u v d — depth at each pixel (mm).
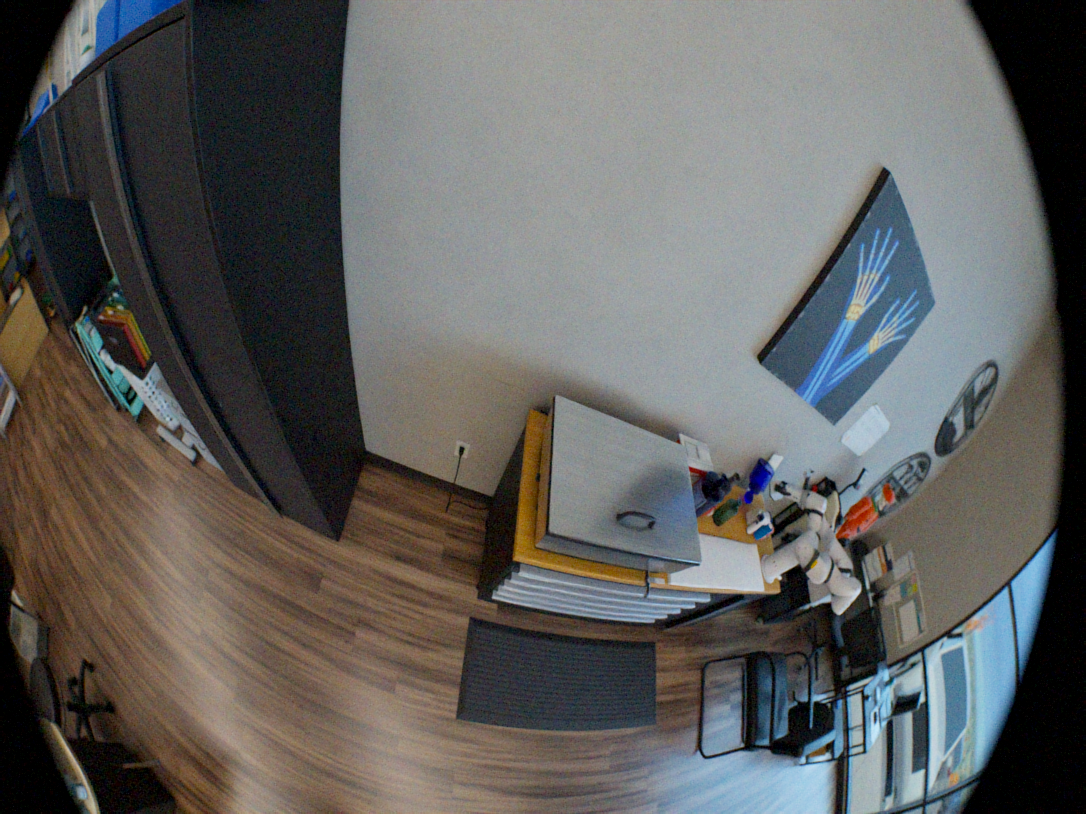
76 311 597
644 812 1166
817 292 712
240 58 256
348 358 1179
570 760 1291
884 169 408
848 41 274
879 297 628
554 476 852
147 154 229
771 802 1181
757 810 1153
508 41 526
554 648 1597
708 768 1354
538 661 1536
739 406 1136
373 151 704
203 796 477
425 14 485
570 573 1016
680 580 1035
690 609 1357
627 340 1022
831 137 454
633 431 1038
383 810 907
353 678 1201
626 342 1028
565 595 1188
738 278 801
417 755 1115
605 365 1105
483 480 1745
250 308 518
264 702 940
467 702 1323
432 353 1170
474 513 1874
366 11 465
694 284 848
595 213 771
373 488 1729
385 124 657
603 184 718
